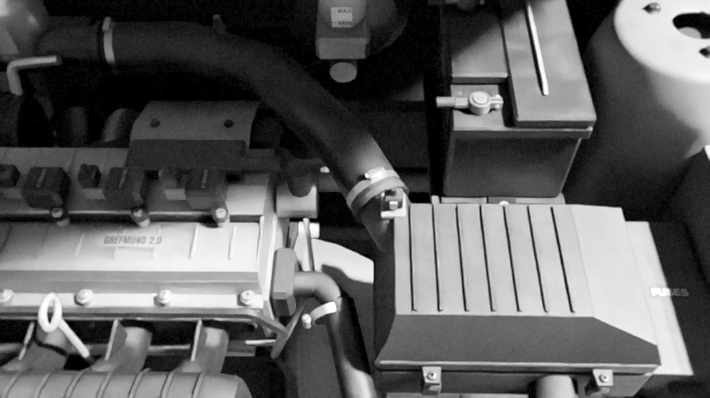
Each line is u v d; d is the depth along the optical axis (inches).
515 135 33.09
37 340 28.98
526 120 32.21
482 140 34.02
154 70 36.37
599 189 37.92
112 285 29.35
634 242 33.54
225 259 28.54
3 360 32.42
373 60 49.39
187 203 30.02
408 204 29.78
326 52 38.91
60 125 39.35
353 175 30.73
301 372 35.82
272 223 32.49
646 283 32.15
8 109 35.40
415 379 29.12
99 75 47.05
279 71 33.39
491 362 27.72
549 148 34.42
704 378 29.76
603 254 28.64
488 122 32.97
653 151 34.44
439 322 26.68
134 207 29.35
